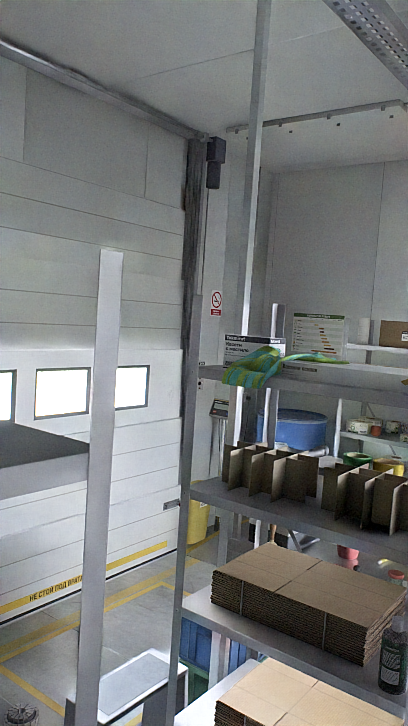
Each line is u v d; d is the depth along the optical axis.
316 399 5.252
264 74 2.288
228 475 1.920
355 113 3.663
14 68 3.259
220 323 5.039
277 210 5.451
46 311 3.499
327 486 1.710
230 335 1.819
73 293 3.646
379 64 3.063
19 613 3.442
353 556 2.373
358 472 1.732
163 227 4.284
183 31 2.854
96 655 0.682
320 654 1.645
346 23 2.222
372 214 4.910
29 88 3.346
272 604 1.760
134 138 4.028
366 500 1.588
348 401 5.070
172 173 4.368
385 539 1.509
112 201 3.868
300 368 1.644
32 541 3.465
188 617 1.844
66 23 2.855
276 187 5.453
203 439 5.012
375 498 1.627
